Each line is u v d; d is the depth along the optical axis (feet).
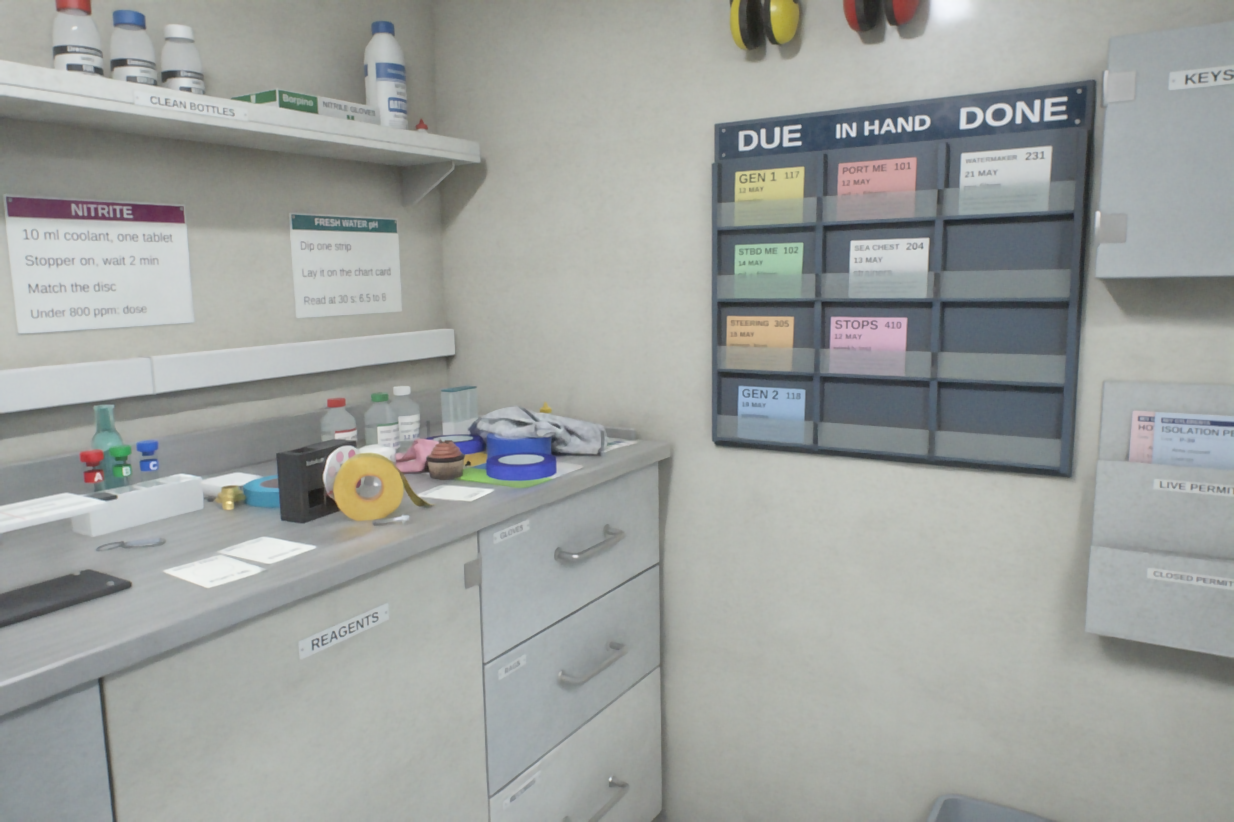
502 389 6.748
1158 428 4.490
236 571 3.471
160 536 3.990
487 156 6.543
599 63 5.953
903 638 5.362
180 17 4.983
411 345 6.504
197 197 5.136
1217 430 4.362
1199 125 3.990
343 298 6.077
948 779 5.328
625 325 6.105
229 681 3.284
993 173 4.743
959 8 4.765
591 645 5.417
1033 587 4.939
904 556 5.295
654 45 5.725
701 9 5.527
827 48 5.154
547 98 6.204
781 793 5.933
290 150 5.539
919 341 5.067
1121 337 4.564
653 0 5.690
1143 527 4.504
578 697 5.327
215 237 5.248
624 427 6.215
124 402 4.846
